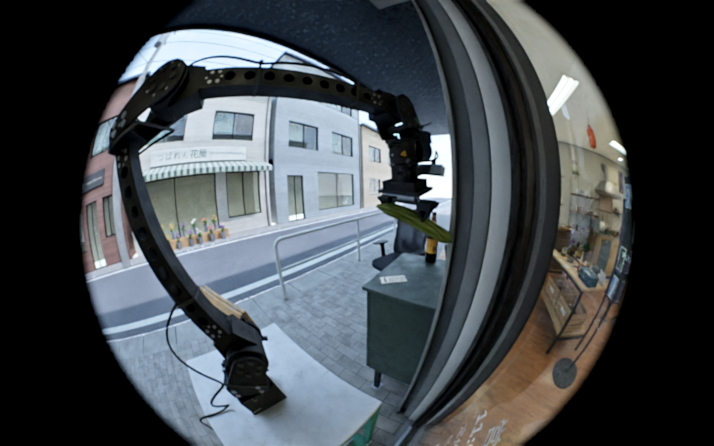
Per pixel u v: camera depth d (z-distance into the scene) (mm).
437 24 247
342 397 221
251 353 165
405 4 381
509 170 253
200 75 89
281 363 294
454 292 421
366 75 1315
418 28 597
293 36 667
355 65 1144
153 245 95
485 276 317
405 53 925
